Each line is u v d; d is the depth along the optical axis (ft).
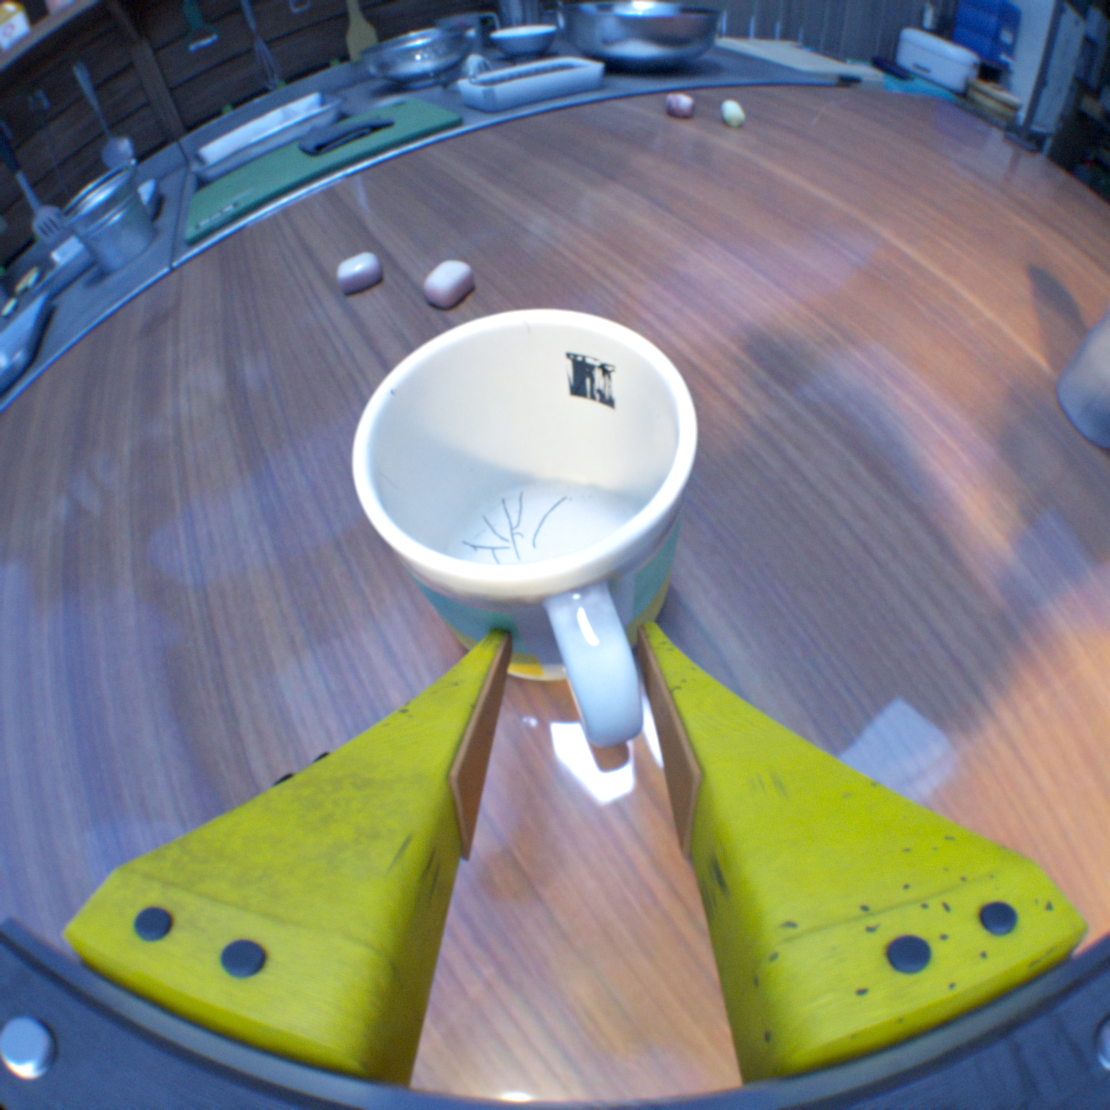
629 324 0.863
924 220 1.065
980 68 4.056
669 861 0.493
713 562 0.649
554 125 1.415
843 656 0.577
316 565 0.690
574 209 1.082
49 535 0.784
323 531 0.715
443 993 0.432
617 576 0.388
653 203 1.079
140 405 0.925
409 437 0.492
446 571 0.351
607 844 0.507
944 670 0.552
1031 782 0.462
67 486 0.843
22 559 0.765
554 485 0.686
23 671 0.638
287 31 1.992
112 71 1.462
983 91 3.243
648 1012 0.411
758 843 0.167
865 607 0.602
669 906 0.469
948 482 0.676
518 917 0.474
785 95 1.636
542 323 0.468
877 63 3.373
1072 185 1.490
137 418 0.904
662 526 0.382
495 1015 0.419
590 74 1.713
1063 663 0.525
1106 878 0.362
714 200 1.081
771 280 0.912
